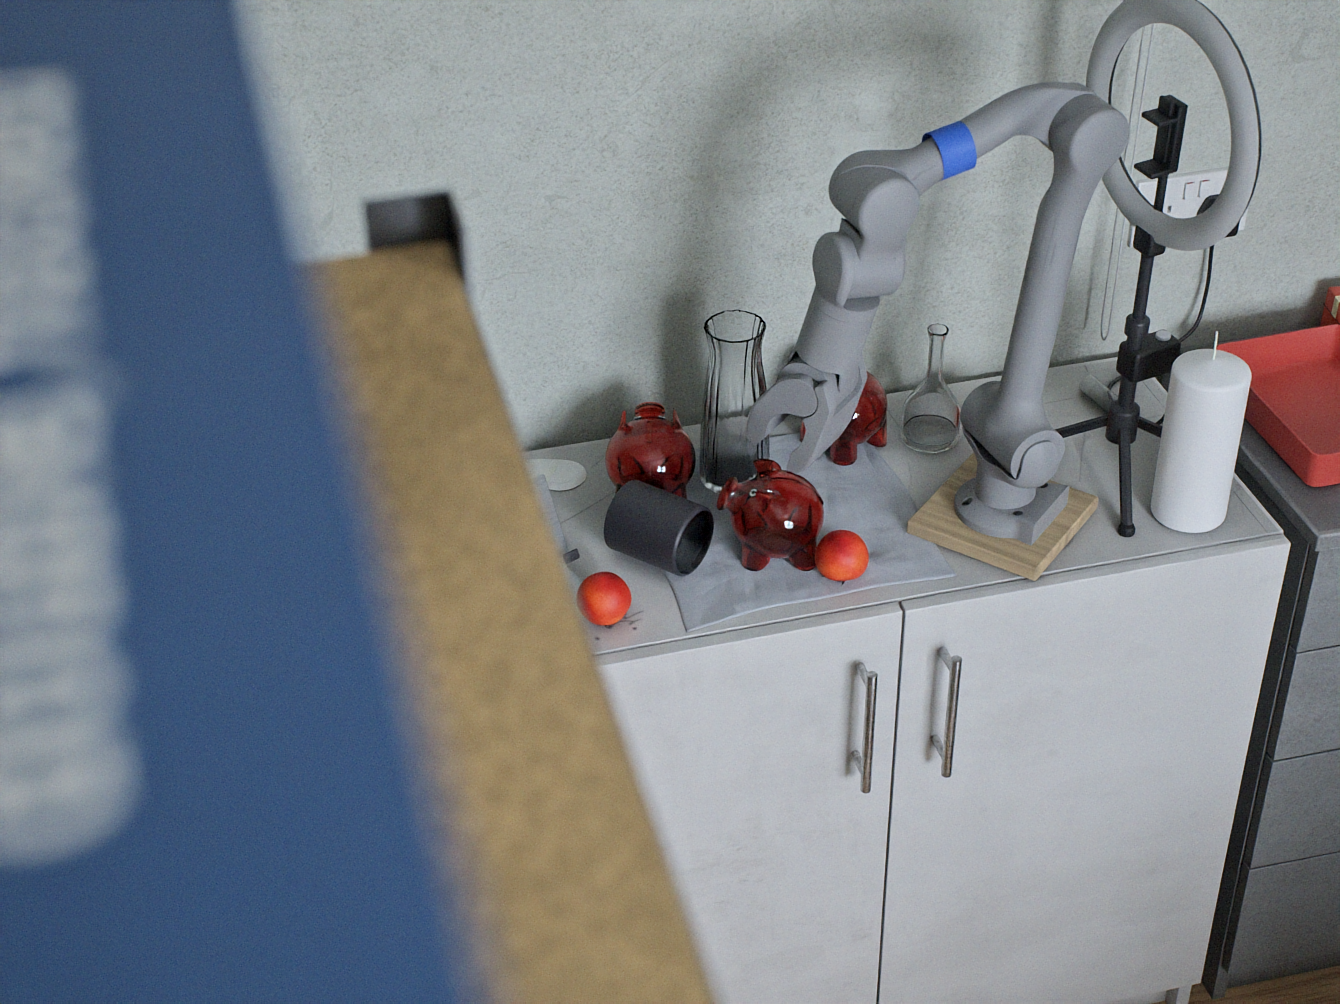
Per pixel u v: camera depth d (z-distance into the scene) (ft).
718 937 7.815
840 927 7.963
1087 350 8.352
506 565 2.036
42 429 0.676
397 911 0.507
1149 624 7.418
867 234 6.321
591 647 1.945
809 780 7.443
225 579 0.612
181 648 0.588
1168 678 7.610
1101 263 8.113
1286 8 7.650
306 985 0.490
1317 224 8.276
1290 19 7.682
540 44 6.967
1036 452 7.051
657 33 7.053
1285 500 7.561
